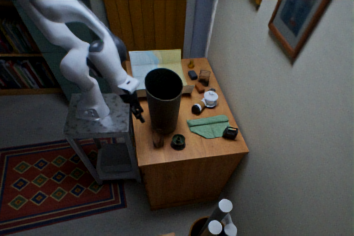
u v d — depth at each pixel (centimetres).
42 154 199.1
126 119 130.0
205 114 131.3
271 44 89.8
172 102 94.5
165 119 105.7
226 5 124.6
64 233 164.2
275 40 87.1
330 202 71.7
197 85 140.2
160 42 227.1
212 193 174.1
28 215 168.8
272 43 89.1
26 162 193.3
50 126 217.6
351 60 58.8
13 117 219.6
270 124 98.3
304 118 77.4
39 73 219.9
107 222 171.2
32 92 236.5
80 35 167.1
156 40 224.3
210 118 127.3
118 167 172.7
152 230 170.8
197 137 121.0
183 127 124.1
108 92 220.2
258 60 100.4
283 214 98.7
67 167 194.0
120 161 172.5
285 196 95.2
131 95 83.4
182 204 180.9
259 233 125.0
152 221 174.7
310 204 80.8
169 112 100.8
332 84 64.9
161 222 174.8
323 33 66.0
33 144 204.1
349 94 60.4
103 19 210.4
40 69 216.5
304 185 82.4
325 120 68.9
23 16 151.3
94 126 125.1
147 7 197.0
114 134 126.3
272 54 89.9
